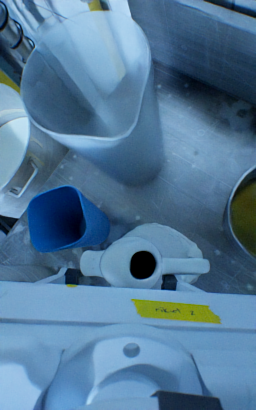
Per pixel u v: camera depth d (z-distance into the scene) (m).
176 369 0.090
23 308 0.119
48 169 0.635
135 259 0.306
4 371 0.077
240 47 0.250
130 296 0.140
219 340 0.113
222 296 0.151
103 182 0.344
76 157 0.363
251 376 0.090
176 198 0.314
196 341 0.111
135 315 0.122
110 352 0.087
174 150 0.327
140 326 0.092
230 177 0.302
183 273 0.191
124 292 0.144
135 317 0.120
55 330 0.109
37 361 0.080
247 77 0.279
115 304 0.130
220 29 0.246
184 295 0.147
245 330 0.120
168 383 0.091
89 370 0.088
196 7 0.245
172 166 0.323
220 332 0.119
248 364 0.096
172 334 0.114
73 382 0.088
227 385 0.086
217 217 0.296
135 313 0.124
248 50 0.247
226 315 0.130
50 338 0.103
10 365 0.077
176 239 0.242
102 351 0.087
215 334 0.117
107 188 0.341
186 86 0.341
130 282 0.169
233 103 0.319
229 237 0.261
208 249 0.292
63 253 0.338
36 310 0.118
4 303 0.121
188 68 0.331
